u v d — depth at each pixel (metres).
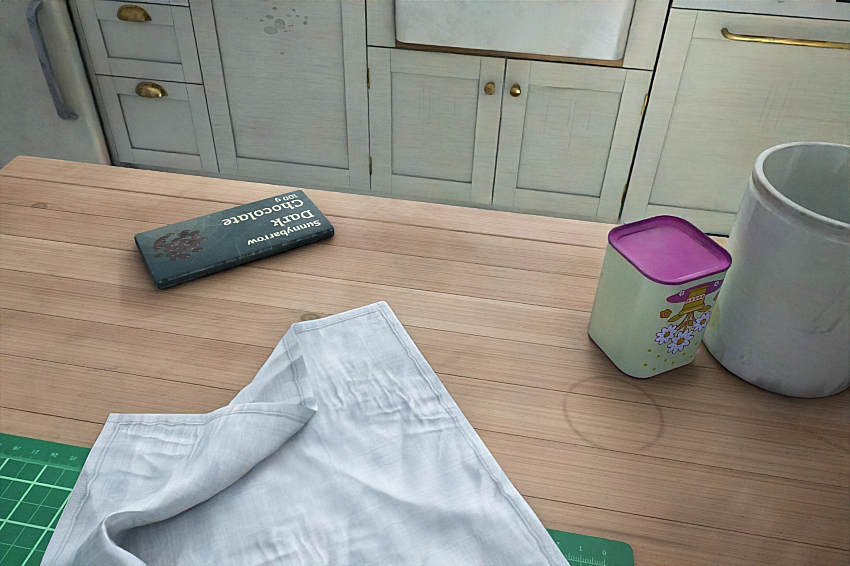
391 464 0.428
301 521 0.393
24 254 0.589
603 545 0.386
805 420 0.463
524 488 0.418
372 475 0.421
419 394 0.473
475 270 0.584
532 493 0.415
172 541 0.382
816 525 0.402
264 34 1.941
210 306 0.542
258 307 0.542
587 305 0.551
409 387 0.477
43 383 0.476
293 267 0.582
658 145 1.908
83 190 0.671
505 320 0.535
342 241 0.613
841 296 0.422
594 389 0.481
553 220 0.645
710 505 0.411
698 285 0.446
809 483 0.424
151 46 2.027
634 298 0.458
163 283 0.551
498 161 2.039
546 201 2.091
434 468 0.426
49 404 0.462
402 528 0.391
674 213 2.025
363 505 0.402
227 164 2.222
